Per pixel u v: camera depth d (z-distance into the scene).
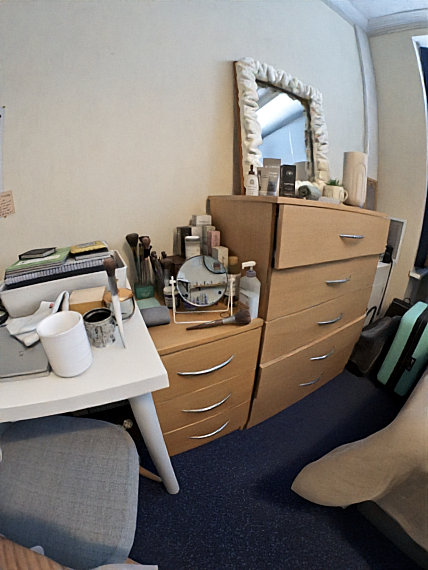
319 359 0.981
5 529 0.157
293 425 0.968
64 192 0.641
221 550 0.447
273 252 0.650
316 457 0.787
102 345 0.393
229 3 0.512
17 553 0.062
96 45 0.441
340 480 0.394
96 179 0.679
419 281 1.623
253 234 0.684
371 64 0.970
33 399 0.255
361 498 0.359
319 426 0.944
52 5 0.235
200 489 0.684
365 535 0.398
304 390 1.076
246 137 0.769
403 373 0.934
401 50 0.694
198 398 0.696
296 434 0.917
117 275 0.576
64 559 0.161
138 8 0.407
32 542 0.164
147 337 0.434
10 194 0.539
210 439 0.840
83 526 0.244
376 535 0.380
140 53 0.530
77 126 0.568
